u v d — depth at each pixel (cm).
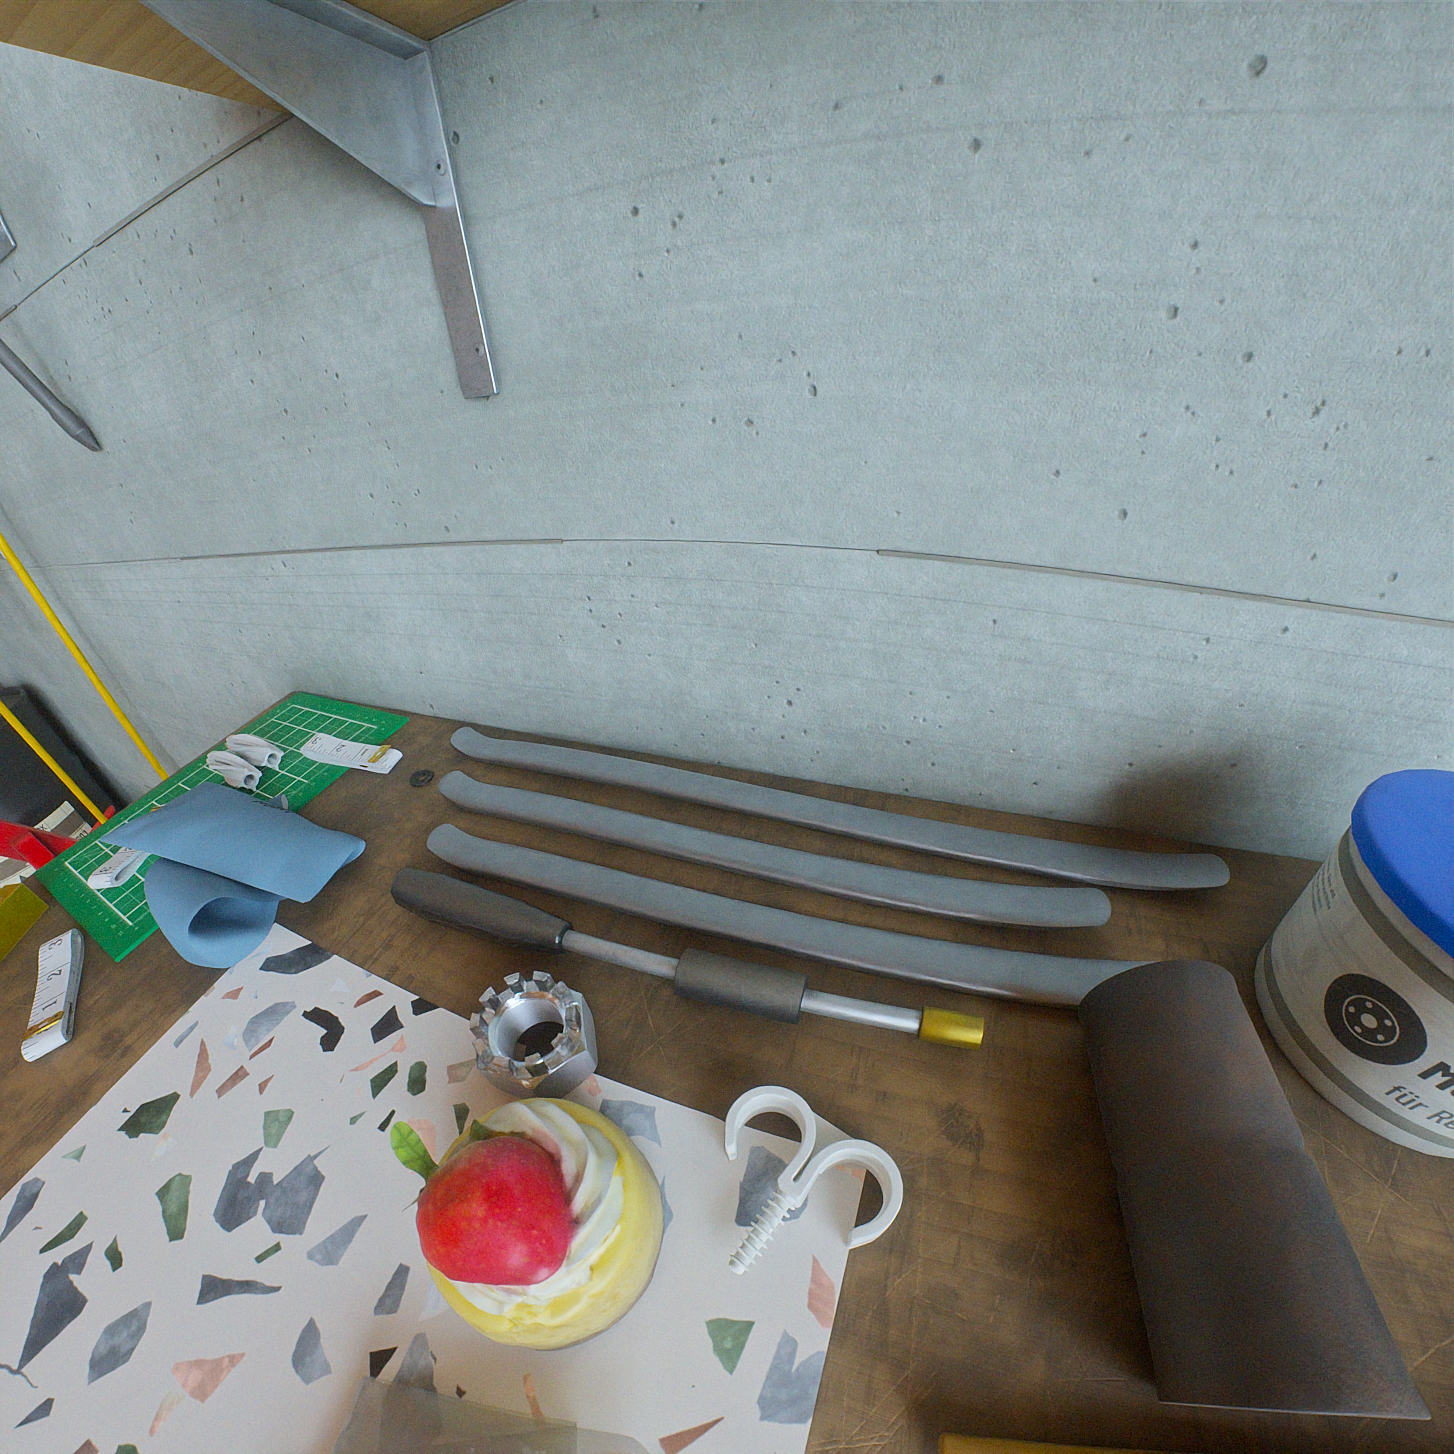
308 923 29.9
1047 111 15.1
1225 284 16.1
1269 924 24.6
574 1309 13.4
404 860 33.7
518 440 29.9
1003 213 17.4
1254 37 12.1
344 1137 20.4
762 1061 22.9
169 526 46.1
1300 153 13.3
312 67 16.0
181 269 29.2
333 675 49.8
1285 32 11.8
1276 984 20.4
